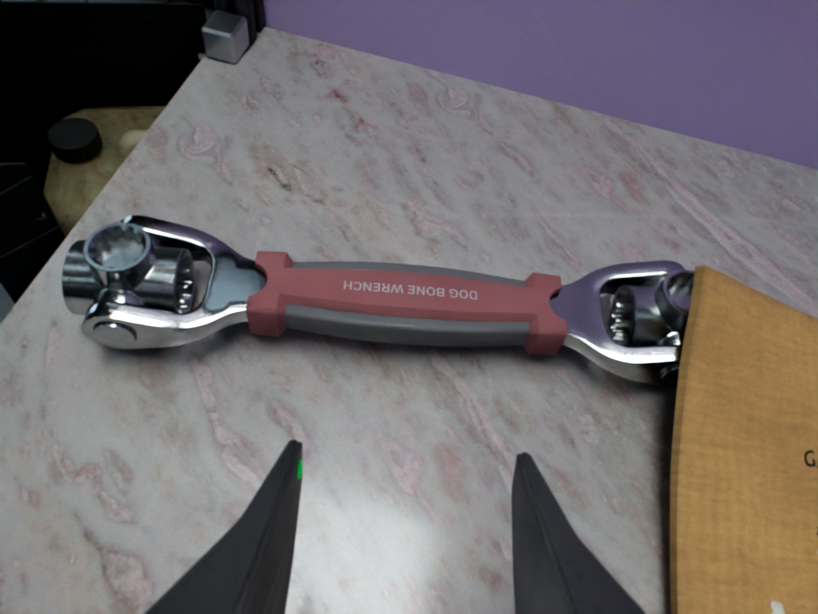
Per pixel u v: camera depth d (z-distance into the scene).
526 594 0.136
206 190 0.304
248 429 0.242
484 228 0.310
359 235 0.299
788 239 0.327
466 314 0.246
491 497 0.238
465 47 0.356
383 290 0.247
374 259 0.292
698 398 0.232
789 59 0.317
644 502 0.243
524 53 0.350
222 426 0.242
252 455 0.237
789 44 0.311
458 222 0.310
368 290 0.246
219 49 0.350
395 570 0.220
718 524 0.223
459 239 0.304
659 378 0.253
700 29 0.317
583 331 0.252
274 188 0.310
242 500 0.228
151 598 0.208
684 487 0.224
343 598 0.214
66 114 1.019
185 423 0.241
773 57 0.318
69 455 0.230
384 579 0.218
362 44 0.371
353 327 0.244
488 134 0.347
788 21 0.303
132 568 0.212
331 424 0.247
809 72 0.320
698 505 0.224
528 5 0.329
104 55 0.947
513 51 0.351
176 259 0.238
